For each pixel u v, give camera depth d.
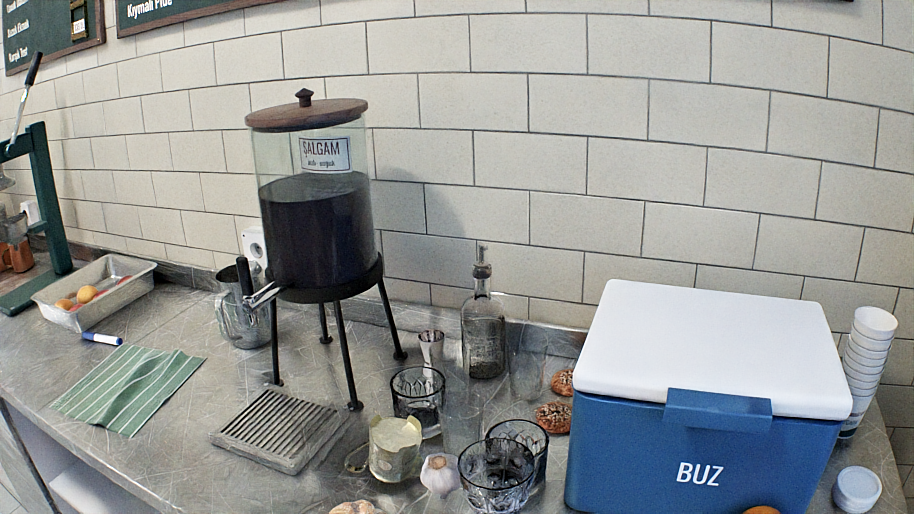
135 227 1.461
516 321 1.074
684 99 0.845
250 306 0.787
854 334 0.708
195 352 1.103
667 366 0.621
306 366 1.060
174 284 1.420
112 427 0.853
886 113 0.712
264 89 1.129
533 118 0.951
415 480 0.777
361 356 1.091
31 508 1.401
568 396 0.948
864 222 0.787
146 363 1.036
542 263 1.040
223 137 1.216
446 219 1.080
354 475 0.787
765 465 0.577
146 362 1.038
